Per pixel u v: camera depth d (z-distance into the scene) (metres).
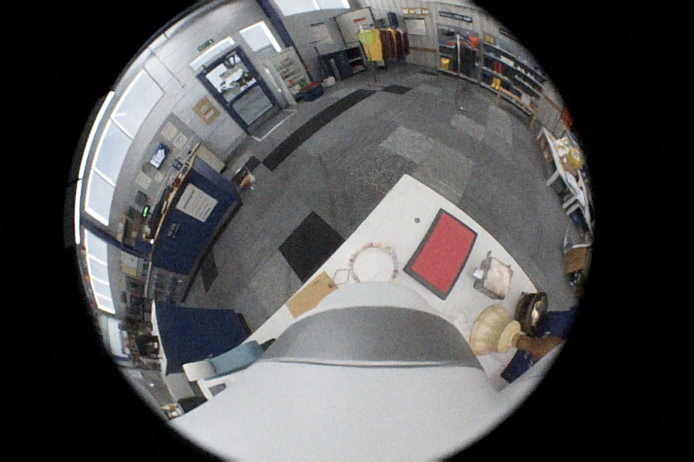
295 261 1.256
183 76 0.815
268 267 1.323
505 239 0.692
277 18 0.867
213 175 1.510
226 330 0.878
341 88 2.522
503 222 0.740
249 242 1.530
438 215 0.183
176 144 1.667
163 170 1.686
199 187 1.230
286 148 2.010
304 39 1.745
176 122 1.386
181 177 1.149
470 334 0.109
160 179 1.708
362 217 1.212
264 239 1.467
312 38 1.801
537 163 0.570
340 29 1.759
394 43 1.240
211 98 1.669
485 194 0.886
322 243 1.239
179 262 1.377
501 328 0.067
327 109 2.176
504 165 0.851
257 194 1.802
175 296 1.433
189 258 1.504
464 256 0.148
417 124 1.423
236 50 1.174
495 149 0.944
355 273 0.198
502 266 0.106
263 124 2.960
